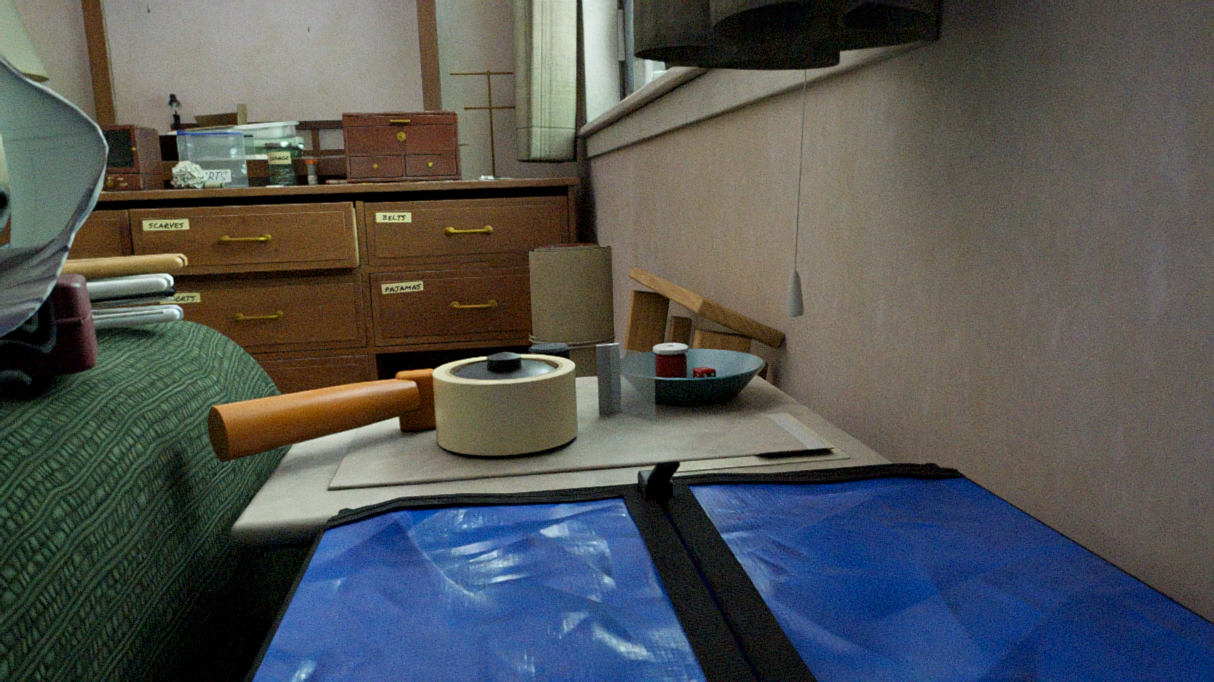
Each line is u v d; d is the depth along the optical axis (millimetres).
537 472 537
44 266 300
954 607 338
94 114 2540
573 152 2364
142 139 2301
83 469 430
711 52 637
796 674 293
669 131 1396
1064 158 466
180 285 2204
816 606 343
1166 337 404
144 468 488
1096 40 438
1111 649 305
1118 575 358
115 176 2268
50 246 307
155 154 2388
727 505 451
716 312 900
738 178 1052
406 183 2226
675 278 1430
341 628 339
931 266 611
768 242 956
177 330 686
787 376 920
